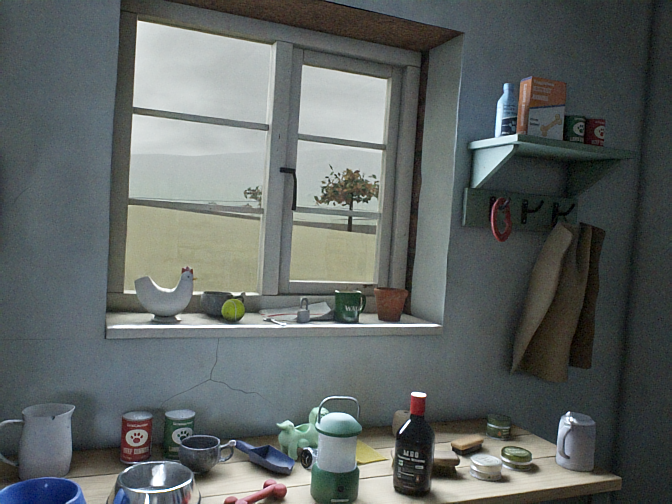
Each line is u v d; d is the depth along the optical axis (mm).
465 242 1901
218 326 1606
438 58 1983
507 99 1764
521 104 1825
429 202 1997
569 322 1886
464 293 1911
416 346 1855
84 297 1474
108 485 1304
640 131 2160
